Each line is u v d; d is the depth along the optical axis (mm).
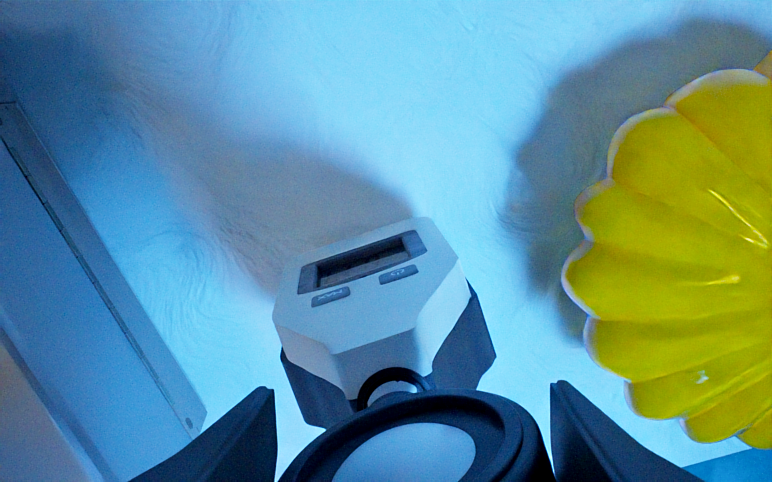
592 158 252
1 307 169
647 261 209
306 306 187
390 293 175
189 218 245
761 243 196
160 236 246
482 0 238
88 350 197
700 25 245
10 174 204
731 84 209
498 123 247
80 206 238
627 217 208
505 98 245
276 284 252
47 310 187
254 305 253
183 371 253
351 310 172
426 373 151
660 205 207
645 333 214
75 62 232
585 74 245
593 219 215
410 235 225
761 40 247
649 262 209
